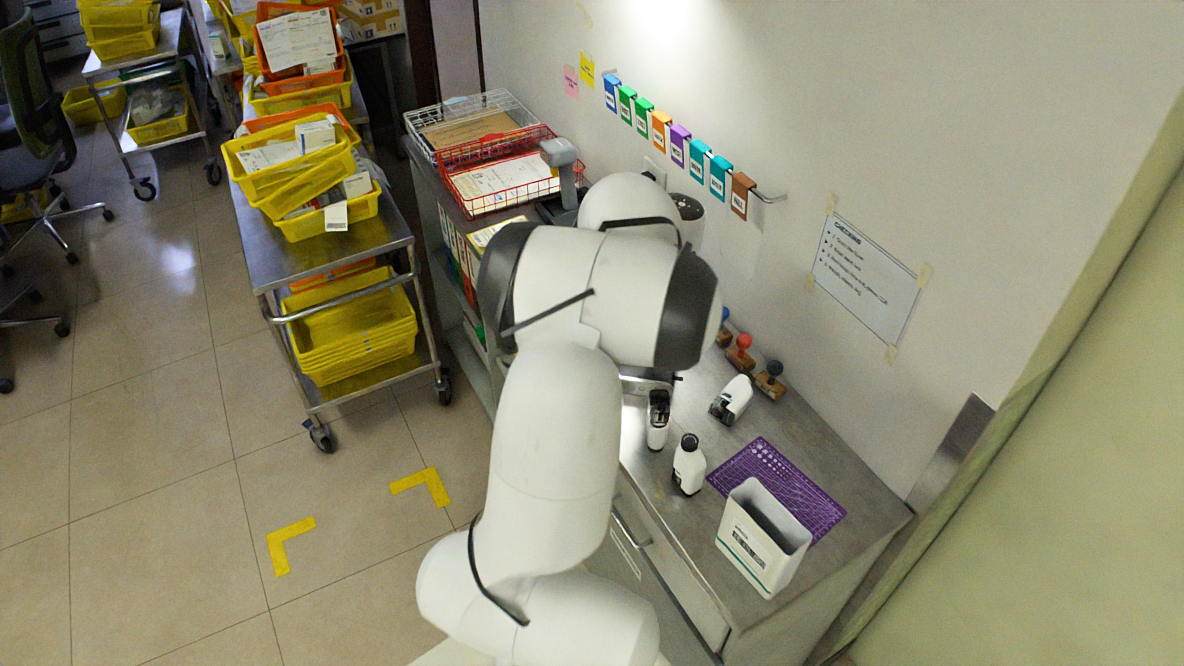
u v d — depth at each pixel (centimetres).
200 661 169.6
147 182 324.6
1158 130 59.4
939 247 90.3
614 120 160.9
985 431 93.6
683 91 132.0
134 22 279.7
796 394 130.8
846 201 103.5
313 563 194.0
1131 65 59.6
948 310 92.5
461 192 176.0
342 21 295.2
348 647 176.4
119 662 166.9
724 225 135.6
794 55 102.2
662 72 136.0
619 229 61.8
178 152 367.6
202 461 217.9
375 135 379.3
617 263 55.6
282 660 172.2
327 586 189.1
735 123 121.3
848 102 96.0
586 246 56.7
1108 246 73.0
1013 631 119.8
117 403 233.8
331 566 193.7
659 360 56.4
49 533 193.5
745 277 135.2
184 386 241.5
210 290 281.0
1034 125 71.6
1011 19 69.3
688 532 109.0
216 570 189.8
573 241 57.2
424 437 229.8
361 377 215.6
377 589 189.4
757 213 124.8
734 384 127.8
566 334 55.0
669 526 109.8
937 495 105.5
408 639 179.2
